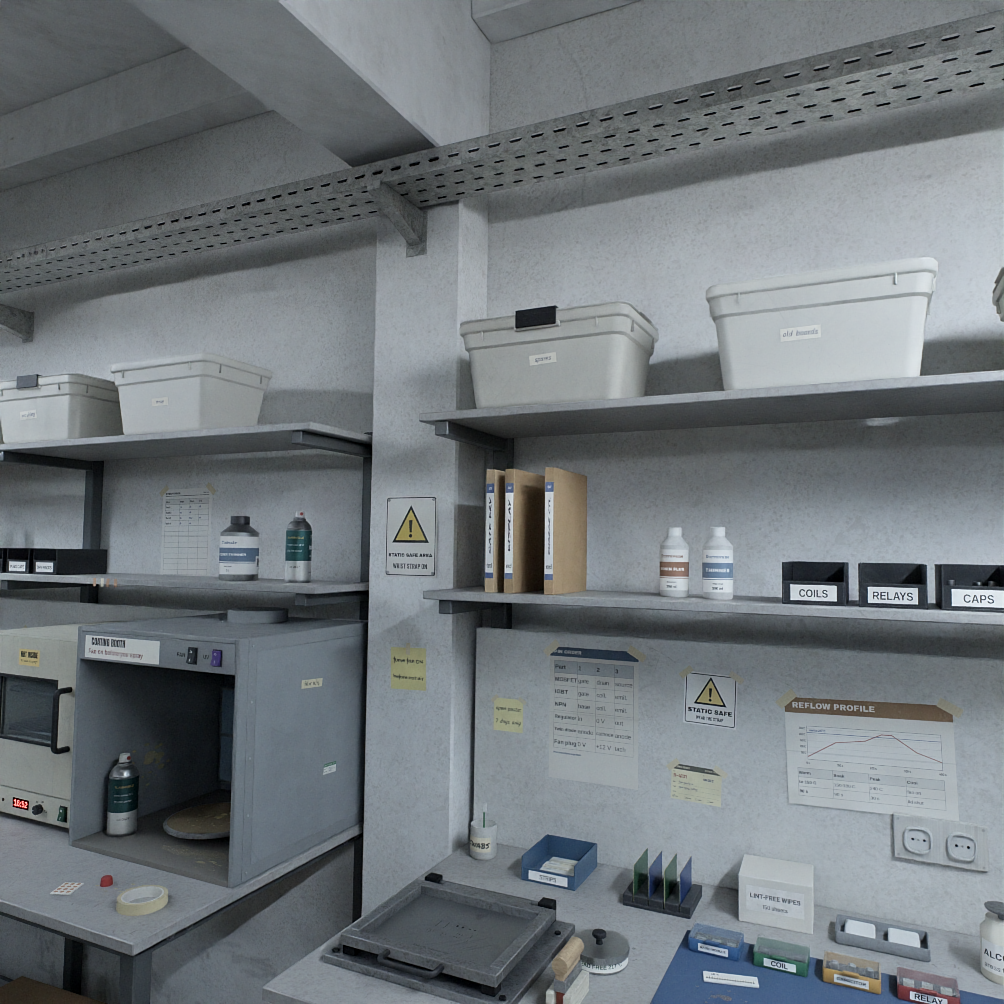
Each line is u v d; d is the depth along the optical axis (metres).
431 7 1.787
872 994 1.224
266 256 2.367
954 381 1.242
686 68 1.834
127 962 1.398
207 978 2.300
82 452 2.321
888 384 1.283
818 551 1.648
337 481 2.202
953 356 1.561
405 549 1.911
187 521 2.443
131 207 2.643
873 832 1.503
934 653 1.545
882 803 1.498
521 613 1.934
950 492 1.549
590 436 1.883
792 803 1.565
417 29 1.730
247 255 2.401
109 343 2.651
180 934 1.487
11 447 2.270
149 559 2.507
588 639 1.774
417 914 1.410
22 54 2.449
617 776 1.724
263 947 2.218
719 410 1.496
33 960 2.632
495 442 1.860
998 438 1.520
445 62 1.842
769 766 1.591
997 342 1.530
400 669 1.899
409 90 1.697
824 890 1.534
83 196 2.755
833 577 1.512
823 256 1.678
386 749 1.904
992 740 1.429
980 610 1.266
